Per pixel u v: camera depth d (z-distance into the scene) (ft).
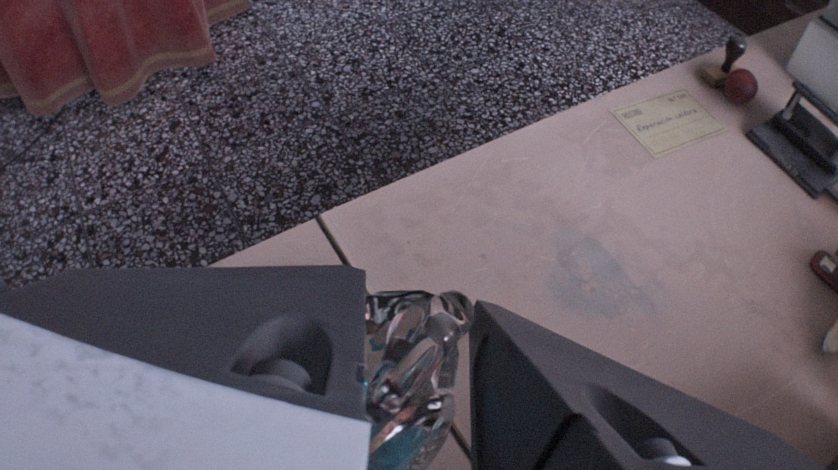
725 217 1.734
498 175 1.800
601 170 1.837
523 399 0.219
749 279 1.582
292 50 6.269
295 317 0.194
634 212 1.728
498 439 0.240
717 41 6.944
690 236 1.677
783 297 1.543
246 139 5.328
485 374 0.287
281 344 0.178
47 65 4.996
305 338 0.186
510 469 0.209
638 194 1.777
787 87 2.239
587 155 1.878
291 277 0.253
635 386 0.226
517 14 6.962
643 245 1.648
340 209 1.686
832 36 2.034
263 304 0.197
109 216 4.672
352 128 5.473
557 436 0.183
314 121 5.518
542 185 1.781
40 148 5.178
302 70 6.035
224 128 5.416
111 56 5.111
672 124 2.006
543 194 1.757
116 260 4.389
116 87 5.344
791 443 1.257
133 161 5.098
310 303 0.218
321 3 6.944
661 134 1.965
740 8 7.036
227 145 5.268
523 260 1.597
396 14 6.823
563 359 0.242
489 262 1.588
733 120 2.054
